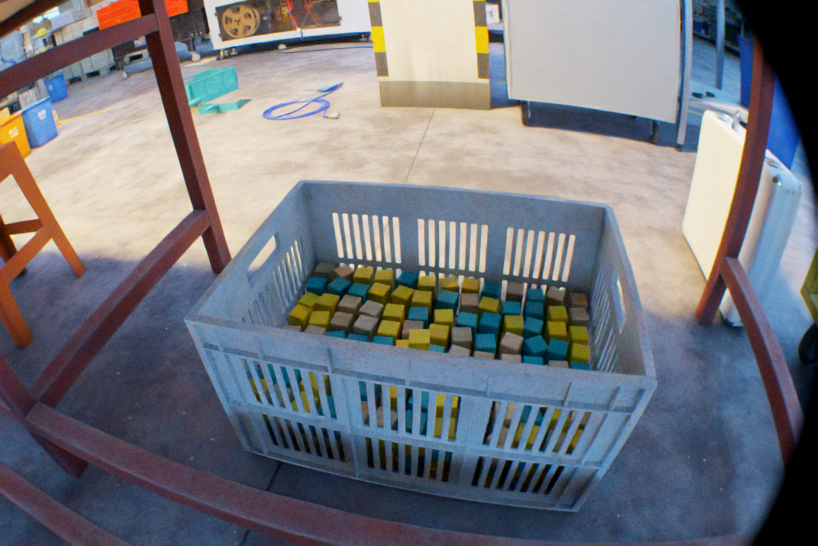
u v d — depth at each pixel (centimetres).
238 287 61.7
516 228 67.4
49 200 182.7
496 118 174.8
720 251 62.6
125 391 84.7
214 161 175.3
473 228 111.2
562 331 62.2
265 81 286.8
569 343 62.1
